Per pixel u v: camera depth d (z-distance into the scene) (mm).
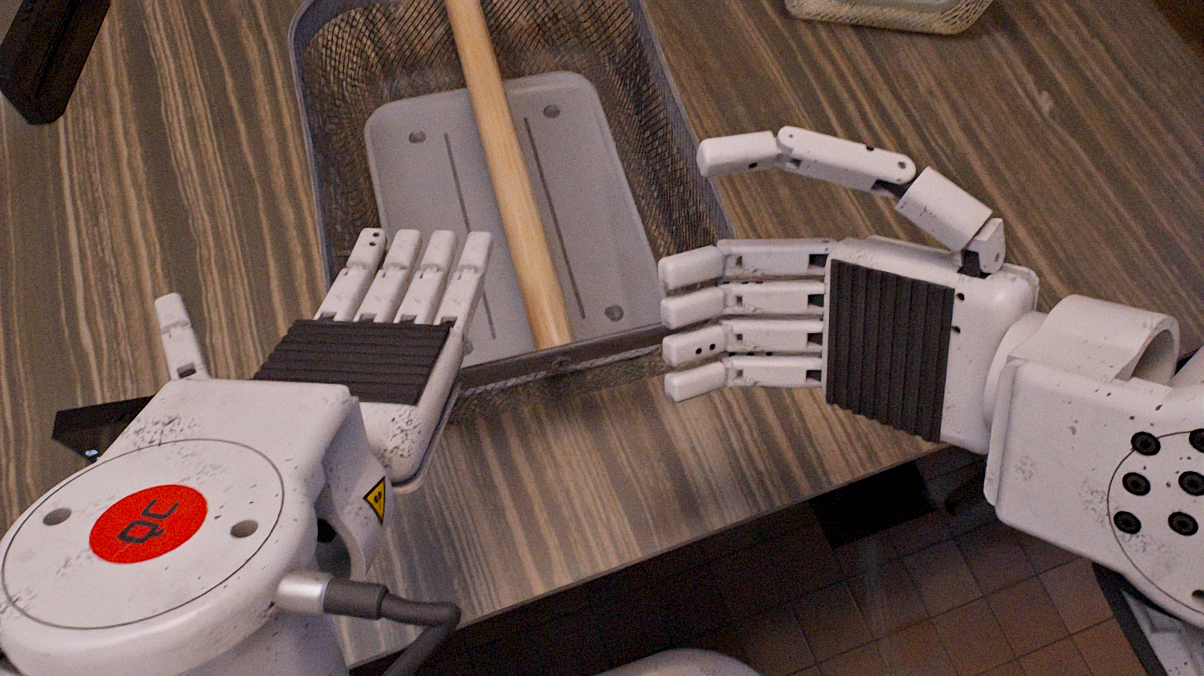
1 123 735
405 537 593
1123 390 267
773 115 763
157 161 722
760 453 627
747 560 1389
